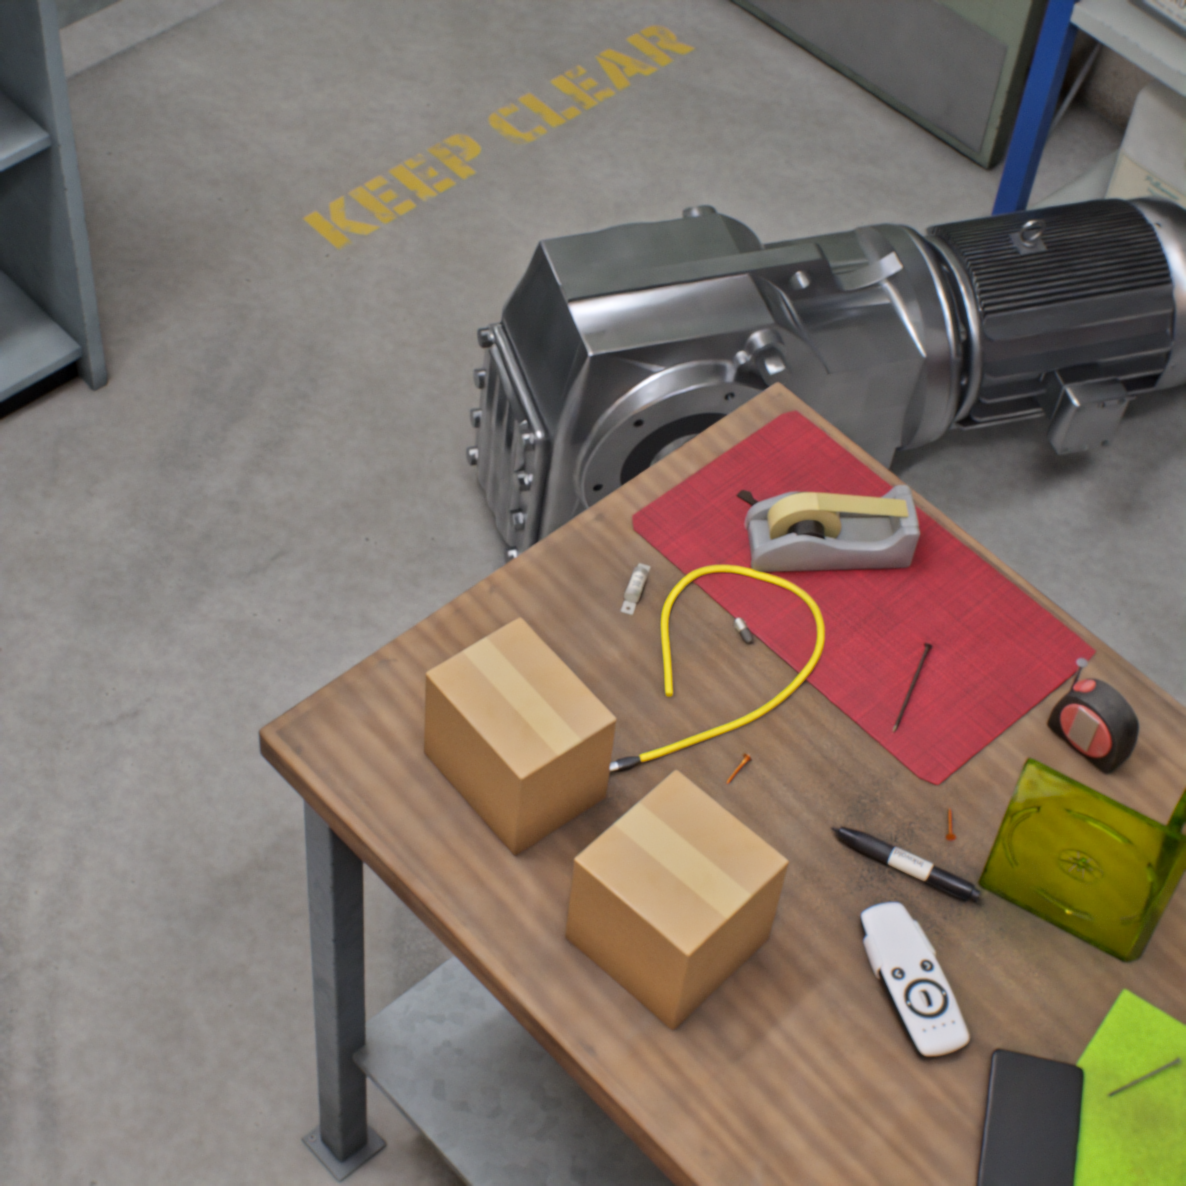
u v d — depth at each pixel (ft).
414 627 6.929
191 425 11.072
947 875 6.426
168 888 9.512
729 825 6.071
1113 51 12.493
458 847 6.465
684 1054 6.108
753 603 7.038
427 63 12.789
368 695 6.768
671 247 9.834
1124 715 6.613
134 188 12.060
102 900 9.463
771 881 5.996
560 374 9.626
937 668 6.920
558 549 7.140
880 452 10.365
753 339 9.595
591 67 12.836
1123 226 10.382
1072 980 6.301
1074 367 10.270
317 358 11.381
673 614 7.006
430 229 11.980
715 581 7.083
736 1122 5.996
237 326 11.488
